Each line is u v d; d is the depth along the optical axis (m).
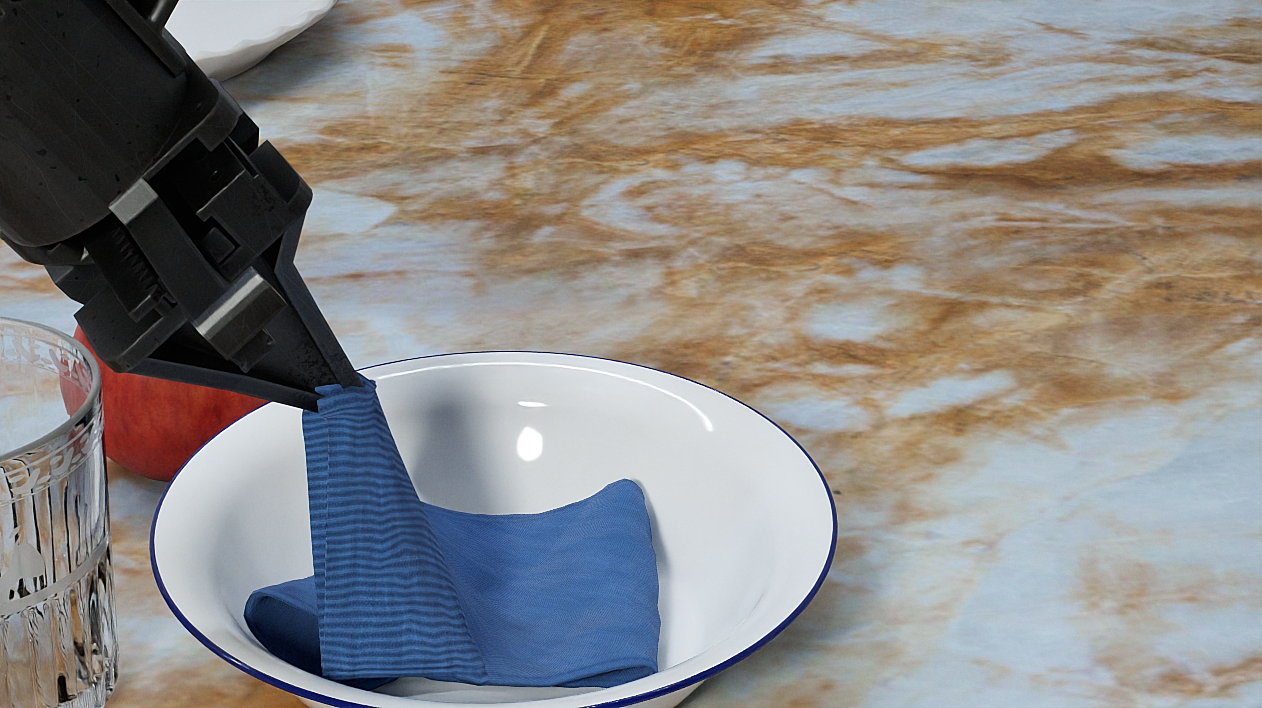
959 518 0.746
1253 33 1.097
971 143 0.991
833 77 1.052
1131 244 0.911
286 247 0.578
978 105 1.025
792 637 0.692
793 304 0.869
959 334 0.849
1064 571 0.721
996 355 0.836
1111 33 1.097
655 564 0.698
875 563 0.725
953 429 0.793
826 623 0.698
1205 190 0.952
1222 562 0.725
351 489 0.624
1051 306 0.867
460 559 0.702
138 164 0.551
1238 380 0.821
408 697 0.662
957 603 0.707
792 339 0.846
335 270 0.892
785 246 0.909
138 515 0.748
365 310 0.865
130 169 0.550
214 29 1.073
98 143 0.544
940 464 0.774
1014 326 0.854
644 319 0.859
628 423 0.733
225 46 1.055
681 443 0.723
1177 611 0.703
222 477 0.693
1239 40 1.089
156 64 0.556
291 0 1.090
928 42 1.087
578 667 0.659
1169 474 0.769
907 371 0.826
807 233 0.919
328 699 0.596
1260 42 1.087
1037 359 0.834
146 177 0.552
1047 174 0.965
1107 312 0.863
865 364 0.831
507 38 1.091
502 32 1.098
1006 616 0.701
